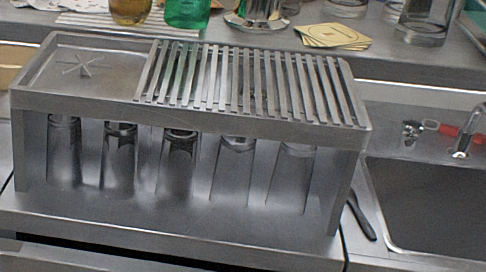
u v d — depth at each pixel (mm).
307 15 1154
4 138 1107
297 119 794
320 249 861
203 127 825
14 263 903
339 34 1047
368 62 987
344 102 839
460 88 980
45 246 921
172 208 933
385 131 1168
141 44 1023
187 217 914
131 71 971
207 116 815
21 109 868
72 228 908
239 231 890
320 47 1012
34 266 899
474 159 1089
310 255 851
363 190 992
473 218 1115
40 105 857
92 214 913
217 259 885
